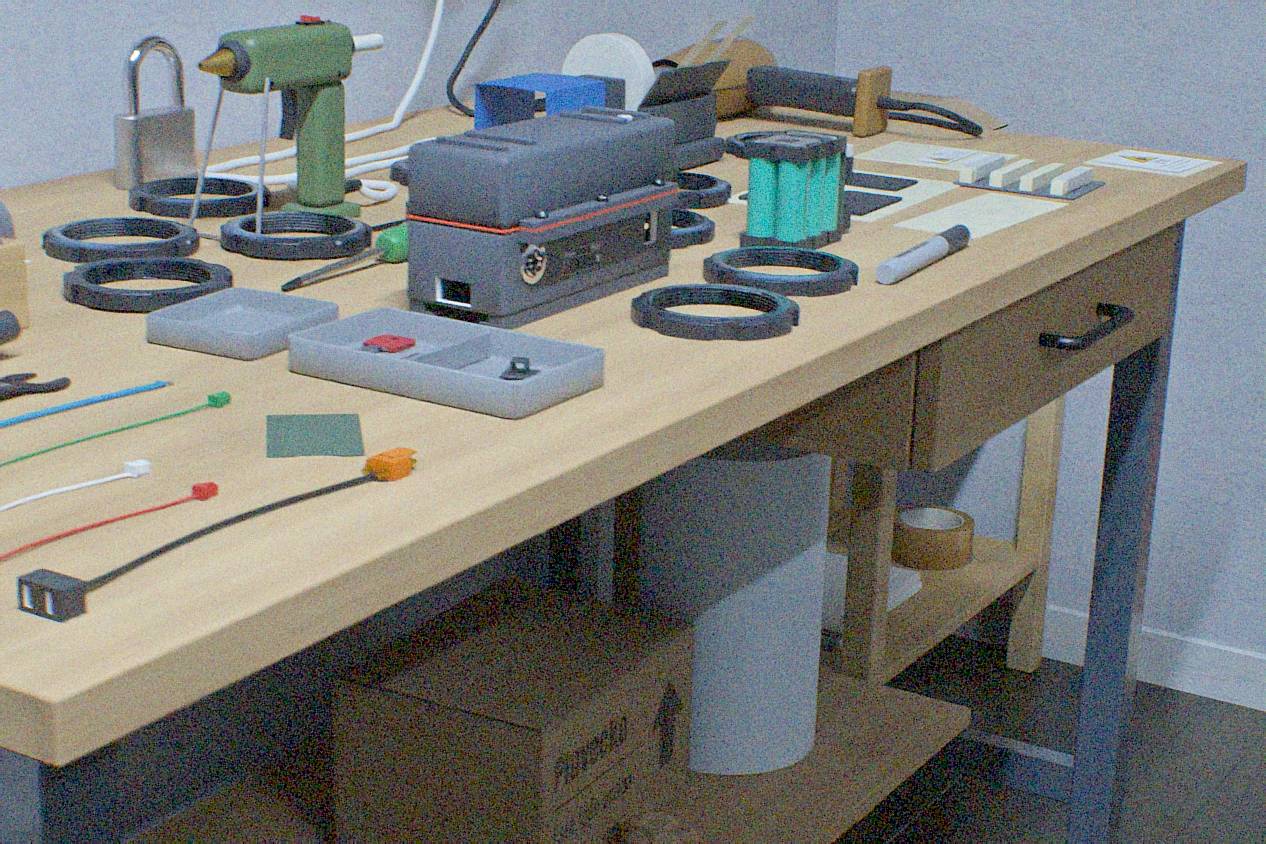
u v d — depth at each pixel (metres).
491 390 1.090
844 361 1.261
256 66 1.432
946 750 2.130
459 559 0.955
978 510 2.793
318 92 1.499
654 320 1.267
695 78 1.758
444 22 2.040
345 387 1.136
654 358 1.210
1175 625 2.687
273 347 1.189
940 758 2.136
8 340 1.157
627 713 1.811
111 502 0.953
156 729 1.872
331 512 0.950
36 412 1.065
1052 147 1.933
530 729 1.691
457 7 2.053
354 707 1.771
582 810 1.768
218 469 1.001
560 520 1.022
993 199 1.684
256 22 1.818
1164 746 2.539
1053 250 1.525
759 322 1.254
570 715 1.722
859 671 2.288
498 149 1.239
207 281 1.298
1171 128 2.544
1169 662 2.696
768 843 1.857
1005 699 2.653
